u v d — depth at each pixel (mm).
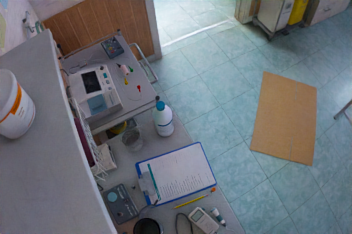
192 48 2493
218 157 1890
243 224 1584
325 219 1443
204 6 2836
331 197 1527
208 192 969
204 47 2483
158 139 1121
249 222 1584
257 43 2443
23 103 342
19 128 346
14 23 894
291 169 1735
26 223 287
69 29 1680
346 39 2369
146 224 929
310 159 1736
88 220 287
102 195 1013
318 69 2187
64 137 354
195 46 2503
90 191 308
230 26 2610
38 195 309
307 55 2296
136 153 1098
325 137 1811
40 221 288
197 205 947
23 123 349
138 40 2129
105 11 1707
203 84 2254
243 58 2358
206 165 1027
